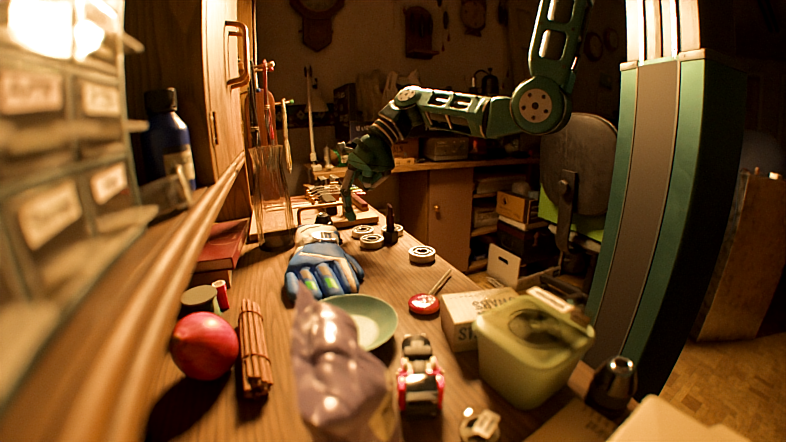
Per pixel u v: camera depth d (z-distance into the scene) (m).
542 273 1.771
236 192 0.801
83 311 0.084
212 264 0.421
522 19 1.885
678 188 0.382
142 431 0.192
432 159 1.588
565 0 0.372
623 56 2.498
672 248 0.398
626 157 0.518
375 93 1.592
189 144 0.265
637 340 0.470
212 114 0.307
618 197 0.553
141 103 0.254
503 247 1.810
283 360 0.320
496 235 1.858
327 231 0.564
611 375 0.219
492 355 0.262
